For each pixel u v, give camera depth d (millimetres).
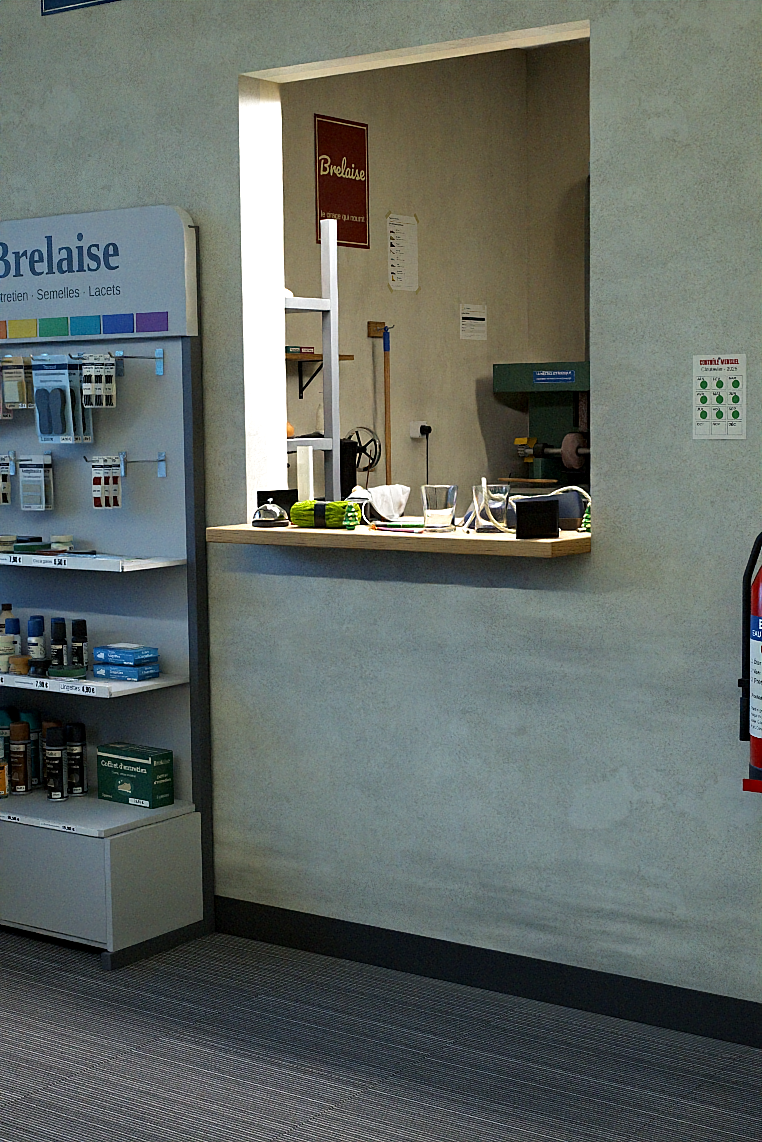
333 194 6735
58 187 4355
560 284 7819
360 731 3953
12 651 4275
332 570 3960
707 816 3470
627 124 3443
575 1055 3419
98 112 4255
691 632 3456
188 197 4113
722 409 3375
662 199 3413
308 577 4002
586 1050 3444
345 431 6872
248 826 4172
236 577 4127
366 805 3961
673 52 3373
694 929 3508
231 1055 3443
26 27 4372
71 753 4283
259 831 4153
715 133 3338
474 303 7571
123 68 4196
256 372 4095
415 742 3867
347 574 3937
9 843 4146
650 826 3546
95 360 4185
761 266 3307
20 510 4487
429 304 7297
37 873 4098
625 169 3453
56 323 4309
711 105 3338
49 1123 3126
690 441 3422
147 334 4141
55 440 4257
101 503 4187
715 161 3343
